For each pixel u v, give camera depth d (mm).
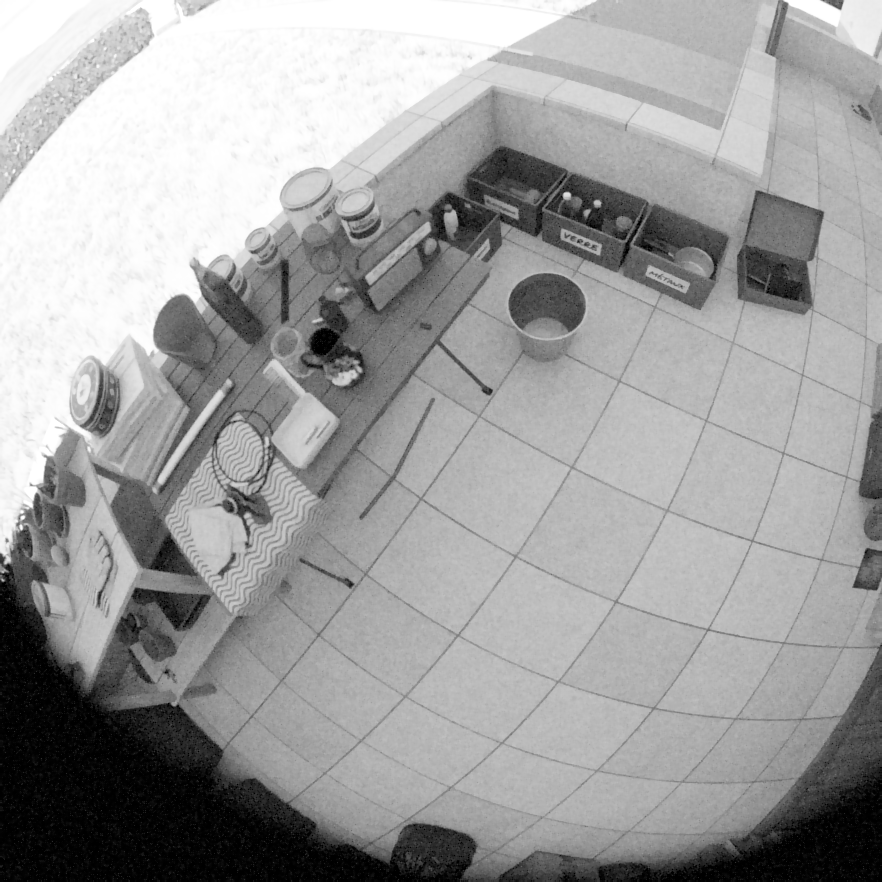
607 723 667
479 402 1530
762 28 3023
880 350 1566
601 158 1900
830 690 521
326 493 1246
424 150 1681
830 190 2388
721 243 1831
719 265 1747
